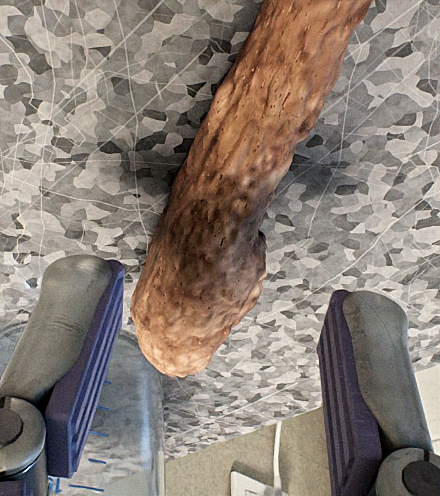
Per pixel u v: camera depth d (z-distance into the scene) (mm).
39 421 93
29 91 146
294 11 109
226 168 135
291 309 211
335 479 105
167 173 165
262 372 242
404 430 99
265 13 116
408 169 165
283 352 231
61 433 97
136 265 193
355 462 97
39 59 140
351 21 112
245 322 217
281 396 256
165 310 158
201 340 169
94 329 109
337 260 192
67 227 180
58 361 102
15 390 98
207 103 149
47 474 99
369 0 109
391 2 130
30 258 190
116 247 187
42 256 190
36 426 92
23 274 196
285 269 195
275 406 263
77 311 110
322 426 1144
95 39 136
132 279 198
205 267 146
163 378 245
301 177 167
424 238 185
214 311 156
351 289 203
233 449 939
